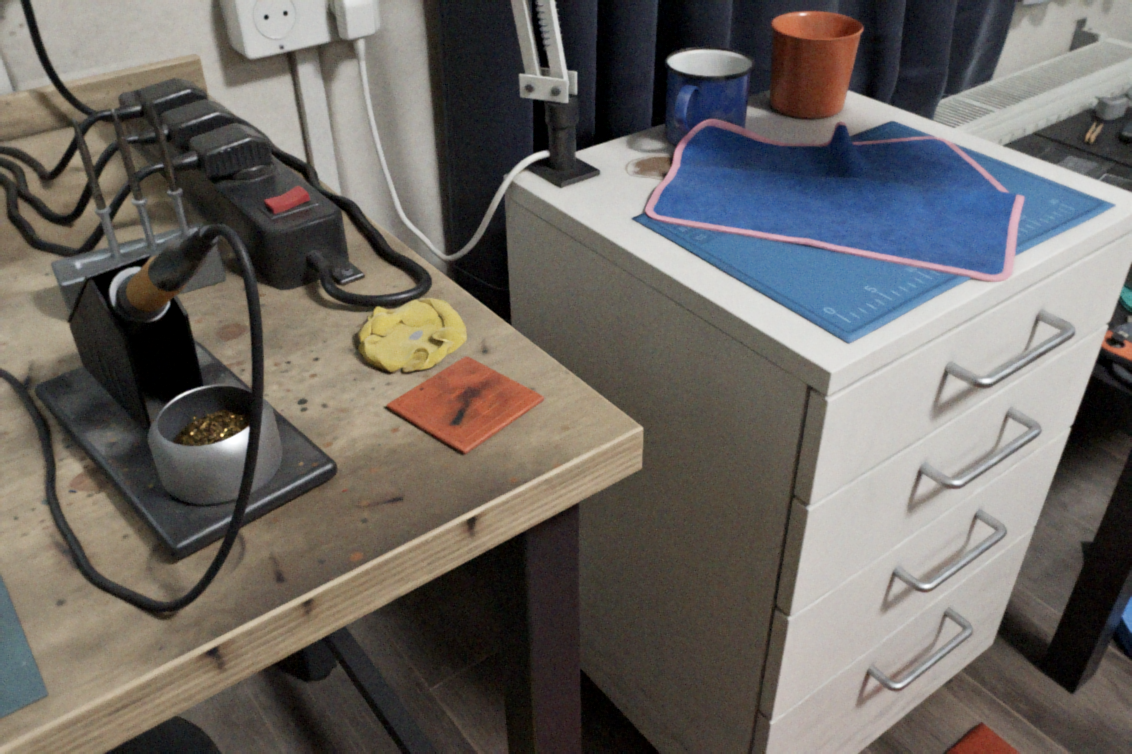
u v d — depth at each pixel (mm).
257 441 391
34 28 809
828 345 740
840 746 1112
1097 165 1562
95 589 452
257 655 445
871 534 889
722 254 847
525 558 583
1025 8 1768
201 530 463
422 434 537
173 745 1014
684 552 967
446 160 1183
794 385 750
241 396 505
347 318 629
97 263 629
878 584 954
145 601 438
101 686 410
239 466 467
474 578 1497
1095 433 1747
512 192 980
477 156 1120
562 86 922
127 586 453
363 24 967
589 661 1247
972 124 1578
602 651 1205
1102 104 1697
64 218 727
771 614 890
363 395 565
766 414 789
